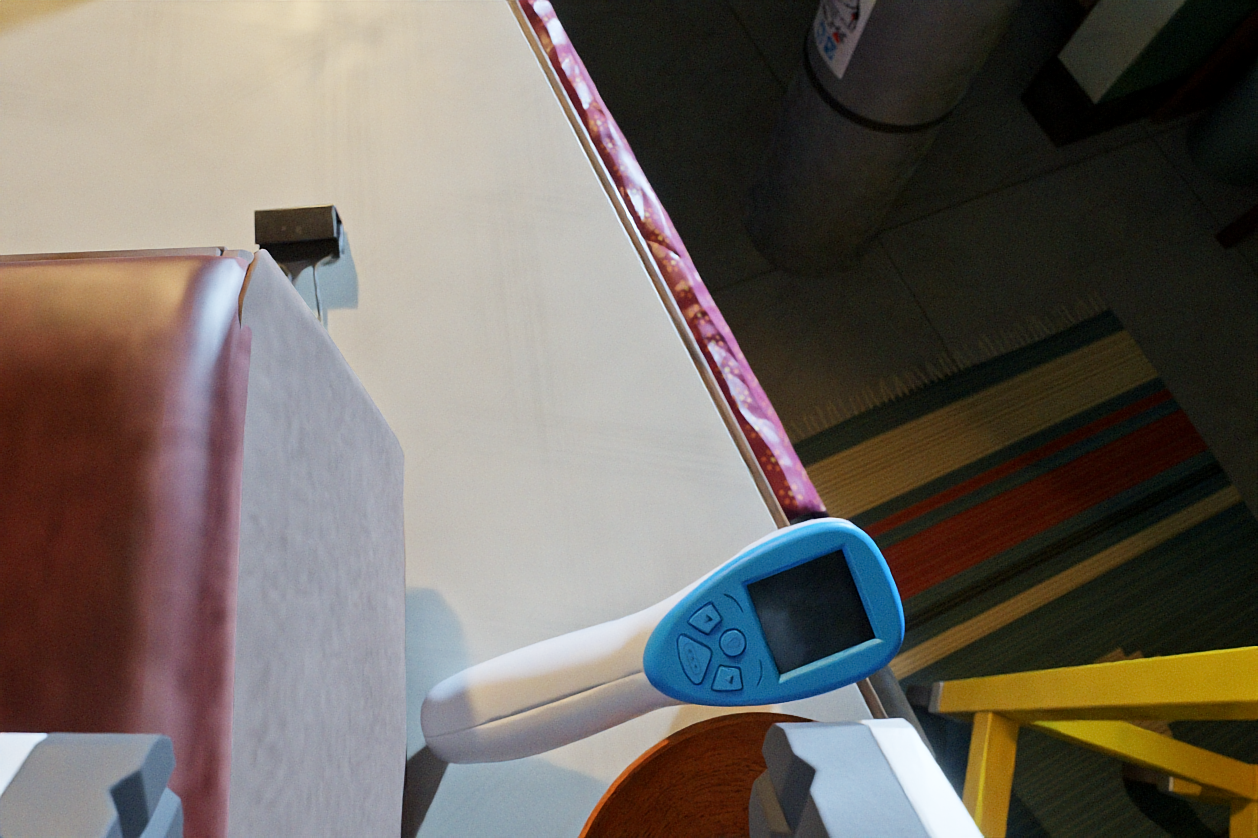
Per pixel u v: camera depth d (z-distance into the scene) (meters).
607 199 0.360
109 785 0.065
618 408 0.324
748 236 1.244
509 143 0.366
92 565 0.105
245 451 0.126
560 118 0.374
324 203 0.346
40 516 0.106
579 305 0.339
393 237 0.343
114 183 0.341
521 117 0.372
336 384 0.180
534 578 0.297
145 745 0.069
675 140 1.300
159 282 0.122
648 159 1.282
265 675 0.128
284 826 0.131
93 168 0.343
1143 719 0.638
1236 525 1.140
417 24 0.387
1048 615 1.068
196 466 0.114
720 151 1.300
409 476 0.307
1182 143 1.400
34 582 0.104
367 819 0.187
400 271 0.338
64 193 0.337
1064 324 1.240
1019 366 1.202
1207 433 1.194
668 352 0.335
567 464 0.314
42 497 0.107
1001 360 1.205
